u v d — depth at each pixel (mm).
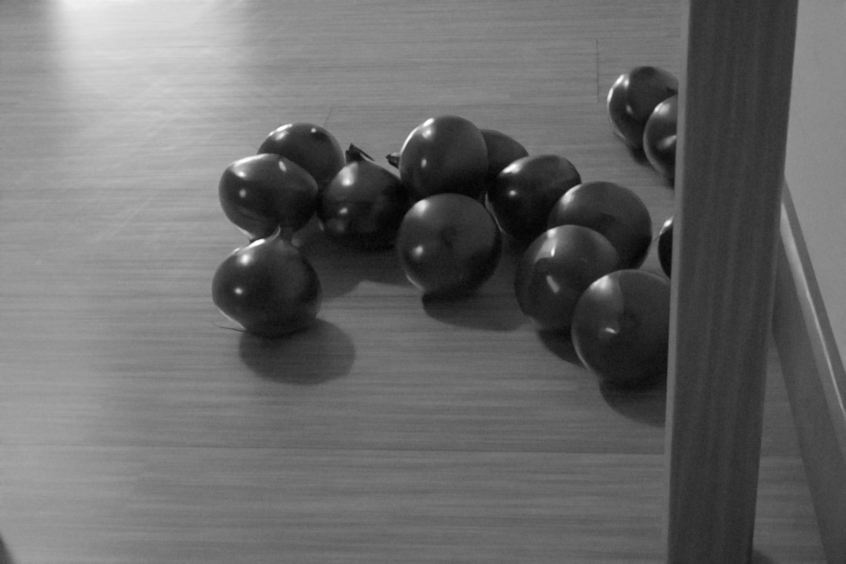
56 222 1147
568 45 1467
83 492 812
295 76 1430
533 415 856
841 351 741
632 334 839
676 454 662
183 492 807
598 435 834
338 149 1109
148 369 931
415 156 1002
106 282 1047
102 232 1125
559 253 907
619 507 771
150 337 969
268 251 927
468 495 789
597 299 856
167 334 971
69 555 762
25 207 1177
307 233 1102
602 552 738
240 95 1389
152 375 924
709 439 655
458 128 1006
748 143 573
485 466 812
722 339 625
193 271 1055
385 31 1544
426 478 805
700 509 678
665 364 845
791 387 844
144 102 1387
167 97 1396
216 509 791
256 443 847
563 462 811
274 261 921
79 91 1427
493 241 970
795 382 828
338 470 817
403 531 763
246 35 1560
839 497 684
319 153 1090
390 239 1049
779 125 567
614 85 1186
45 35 1603
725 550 690
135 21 1632
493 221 977
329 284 1023
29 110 1386
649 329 839
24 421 883
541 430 842
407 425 855
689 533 686
